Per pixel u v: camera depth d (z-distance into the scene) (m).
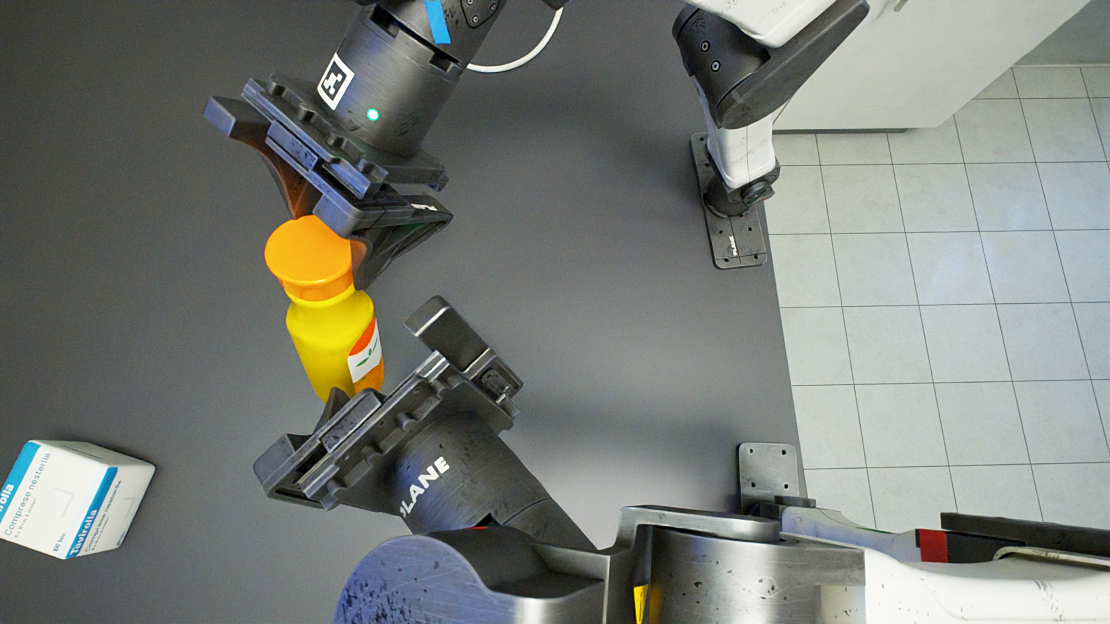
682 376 0.759
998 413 1.465
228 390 0.746
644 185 0.825
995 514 1.405
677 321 0.777
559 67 0.870
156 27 0.877
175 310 0.771
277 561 0.698
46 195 0.808
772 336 0.774
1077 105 1.687
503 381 0.324
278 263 0.348
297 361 0.757
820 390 1.473
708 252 0.802
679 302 0.784
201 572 0.693
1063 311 1.533
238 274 0.784
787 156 1.633
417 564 0.172
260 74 0.860
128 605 0.683
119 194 0.810
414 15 0.266
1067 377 1.490
